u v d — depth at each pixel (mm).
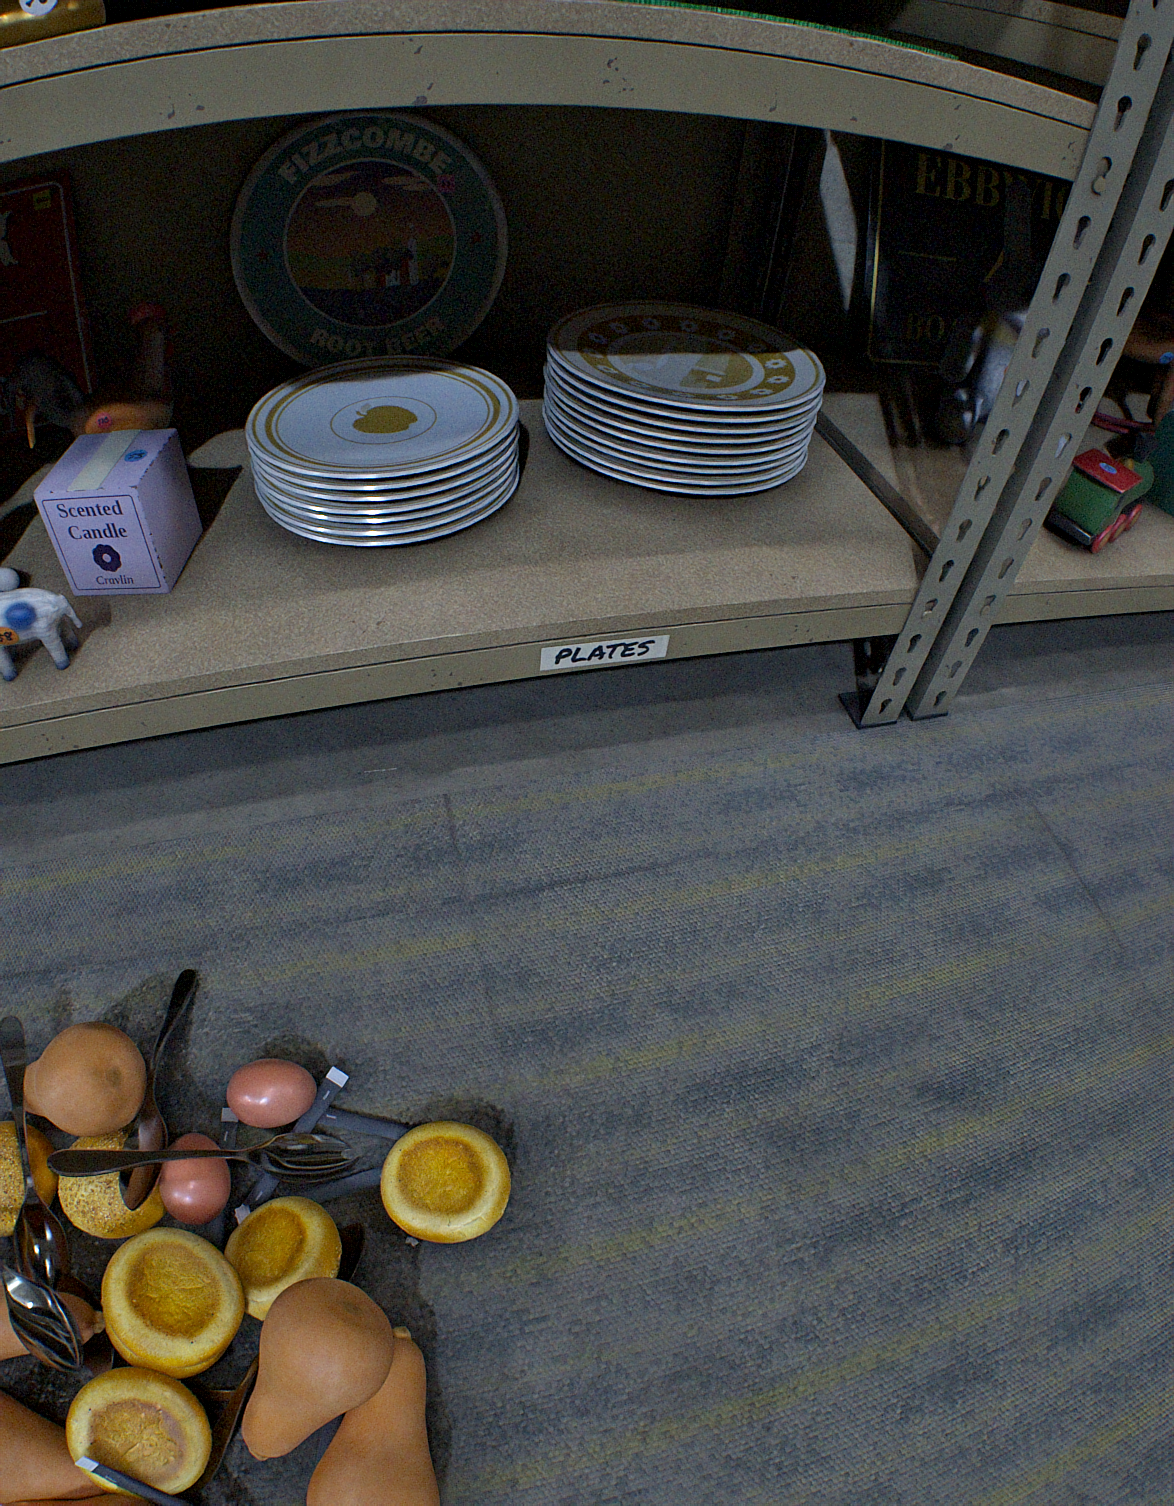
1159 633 887
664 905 605
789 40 294
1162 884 649
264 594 550
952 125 336
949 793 694
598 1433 387
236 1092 458
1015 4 403
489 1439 381
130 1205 400
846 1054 541
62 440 684
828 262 859
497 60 280
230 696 519
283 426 577
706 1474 375
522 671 576
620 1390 403
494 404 607
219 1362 390
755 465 638
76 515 487
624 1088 518
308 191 648
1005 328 721
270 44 251
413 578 569
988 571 612
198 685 505
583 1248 453
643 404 597
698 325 710
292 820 626
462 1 257
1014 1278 446
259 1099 455
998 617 665
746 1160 492
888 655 803
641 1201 473
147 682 492
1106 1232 464
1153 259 412
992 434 504
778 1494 368
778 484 689
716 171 749
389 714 703
